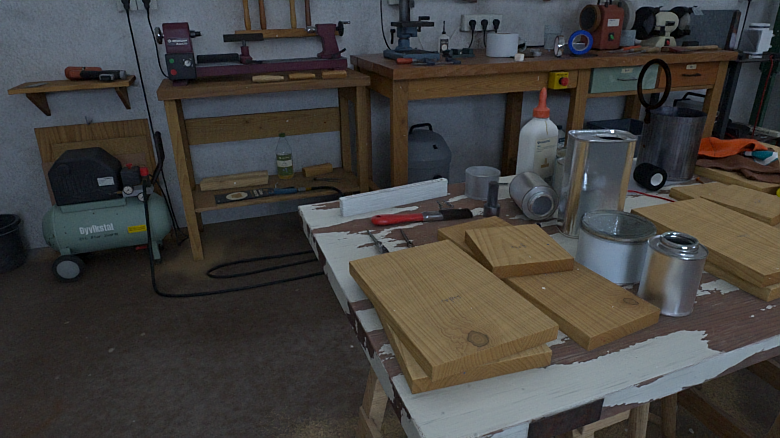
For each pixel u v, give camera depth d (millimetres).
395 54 2335
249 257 2365
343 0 2532
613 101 3339
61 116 2310
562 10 2959
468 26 2750
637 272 685
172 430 1400
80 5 2172
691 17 3257
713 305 639
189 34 2087
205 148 2583
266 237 2565
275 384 1569
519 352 531
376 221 877
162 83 2201
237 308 1968
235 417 1444
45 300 2036
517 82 2302
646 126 1078
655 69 2536
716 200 869
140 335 1811
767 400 1462
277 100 2612
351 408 1471
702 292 669
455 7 2738
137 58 2272
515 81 2296
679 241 643
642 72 1064
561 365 540
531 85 2332
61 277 2145
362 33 2626
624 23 2694
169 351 1725
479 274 646
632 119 3199
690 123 1016
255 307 1973
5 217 2336
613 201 799
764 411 1422
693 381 551
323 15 2528
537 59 2309
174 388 1556
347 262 764
